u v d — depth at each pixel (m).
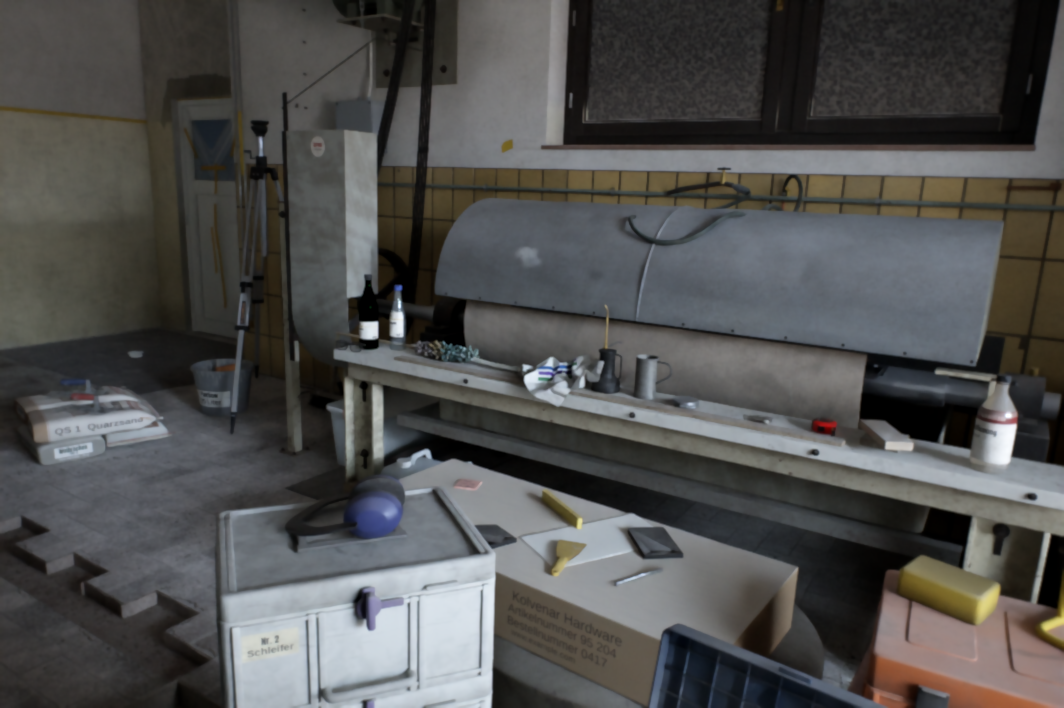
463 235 3.105
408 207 4.481
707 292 2.519
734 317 2.467
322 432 4.272
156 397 4.834
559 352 2.924
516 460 3.939
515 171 4.037
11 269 5.970
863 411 3.005
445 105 4.227
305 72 4.767
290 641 1.056
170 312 6.994
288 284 3.699
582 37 3.876
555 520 2.284
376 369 3.012
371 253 3.575
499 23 3.952
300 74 4.793
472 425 3.064
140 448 3.923
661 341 2.683
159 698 2.092
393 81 3.781
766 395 2.520
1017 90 2.933
